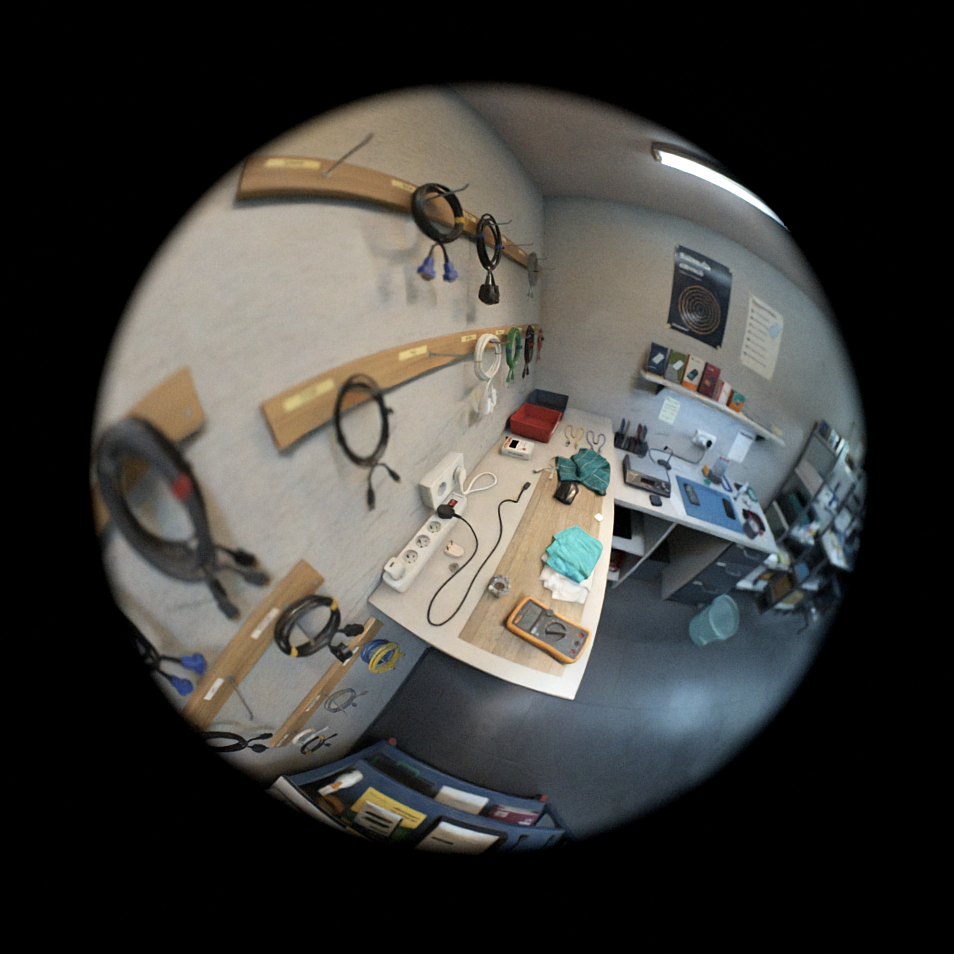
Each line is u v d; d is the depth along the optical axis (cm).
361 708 45.8
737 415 62.6
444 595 46.2
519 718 65.4
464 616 42.3
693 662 63.4
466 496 71.1
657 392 94.2
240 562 14.2
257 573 14.4
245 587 17.0
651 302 71.5
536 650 35.5
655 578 121.9
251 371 14.8
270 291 12.4
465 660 34.4
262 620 17.6
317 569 30.1
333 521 32.3
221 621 11.9
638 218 44.2
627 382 103.4
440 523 58.2
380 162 9.4
